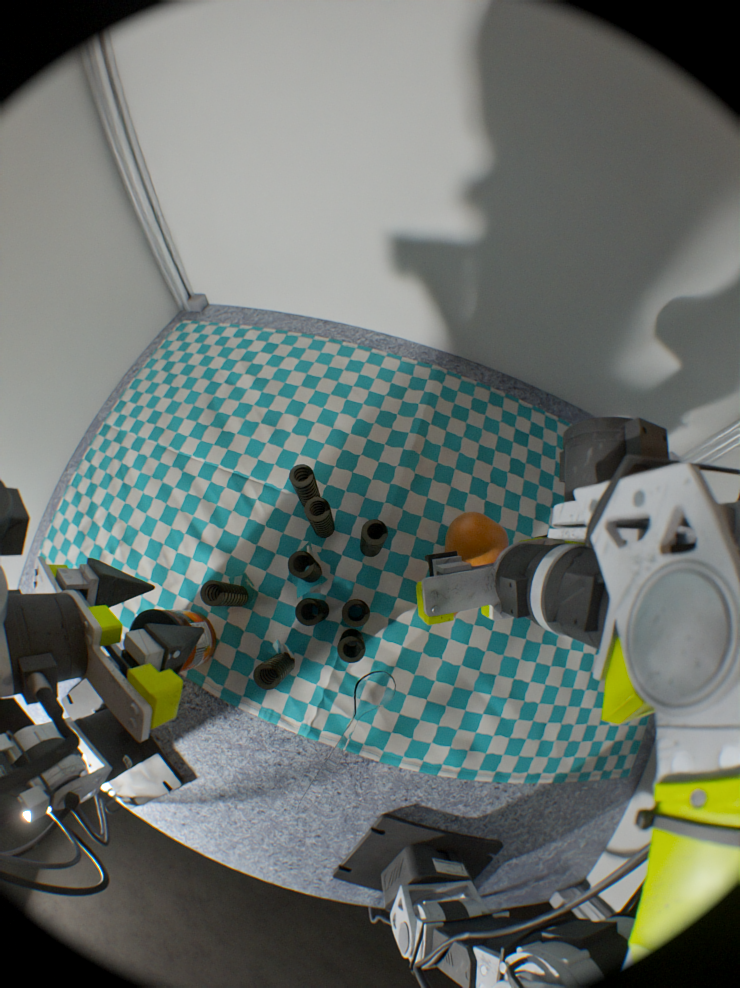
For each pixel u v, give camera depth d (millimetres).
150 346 445
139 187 221
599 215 166
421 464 372
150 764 224
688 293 172
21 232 122
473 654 299
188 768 236
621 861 130
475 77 86
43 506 326
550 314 308
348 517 348
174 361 428
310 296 421
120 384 414
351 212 273
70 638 106
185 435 379
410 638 305
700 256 127
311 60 89
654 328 238
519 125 119
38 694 68
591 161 119
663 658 53
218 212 292
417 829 215
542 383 417
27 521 77
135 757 214
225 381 411
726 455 279
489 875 183
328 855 204
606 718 81
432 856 185
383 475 366
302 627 305
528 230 223
